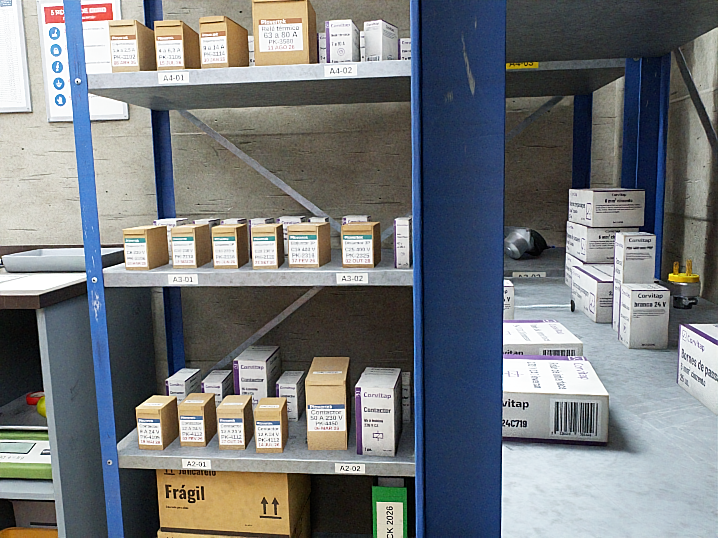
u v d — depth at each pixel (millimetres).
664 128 1027
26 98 1715
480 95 243
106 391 1323
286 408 1398
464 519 268
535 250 1357
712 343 462
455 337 257
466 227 250
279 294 1728
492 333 255
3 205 1780
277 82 1208
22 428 1450
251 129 1672
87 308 1405
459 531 269
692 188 1115
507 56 1001
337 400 1329
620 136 1526
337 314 1718
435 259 254
